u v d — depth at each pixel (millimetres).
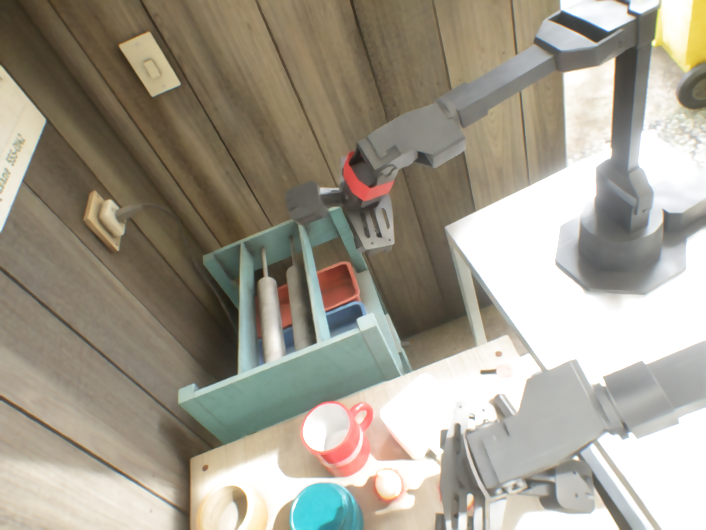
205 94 1175
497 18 1216
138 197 1170
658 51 2588
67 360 727
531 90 1363
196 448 987
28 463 595
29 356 660
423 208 1543
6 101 814
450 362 896
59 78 1025
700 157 2068
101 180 1029
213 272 1307
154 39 1072
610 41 595
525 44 1274
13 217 733
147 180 1260
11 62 879
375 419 869
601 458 1170
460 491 527
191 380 1076
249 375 882
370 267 1649
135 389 864
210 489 877
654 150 1061
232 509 842
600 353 817
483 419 563
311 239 1332
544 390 424
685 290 842
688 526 639
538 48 639
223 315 1410
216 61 1133
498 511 518
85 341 789
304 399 962
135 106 1156
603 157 1092
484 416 565
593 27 613
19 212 750
